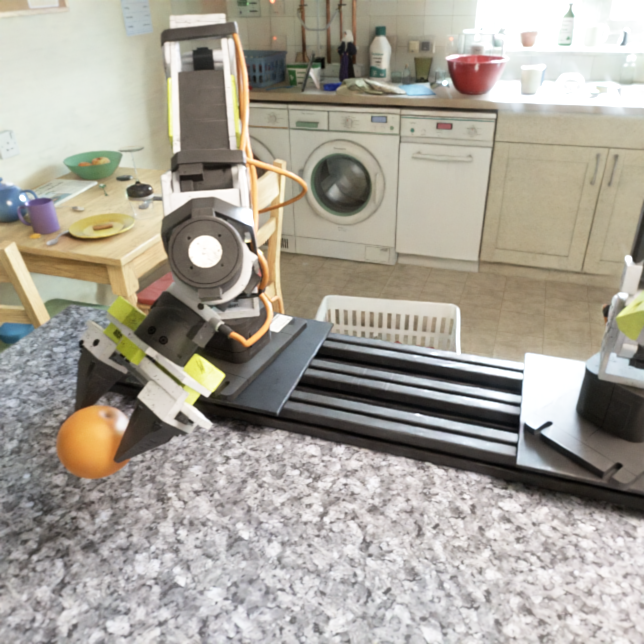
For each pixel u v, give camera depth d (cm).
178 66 65.2
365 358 85.2
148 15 275.5
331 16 323.6
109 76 257.6
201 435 76.3
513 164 276.2
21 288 145.8
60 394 84.7
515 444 68.1
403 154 287.6
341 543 61.3
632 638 51.8
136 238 177.5
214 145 59.1
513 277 309.1
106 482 69.6
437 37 310.9
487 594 55.8
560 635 52.2
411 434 69.6
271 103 300.2
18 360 92.6
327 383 80.0
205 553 60.7
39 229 180.9
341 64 310.7
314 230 327.9
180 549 61.2
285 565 59.2
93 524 64.3
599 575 57.3
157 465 71.8
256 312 78.2
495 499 65.8
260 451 73.4
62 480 70.1
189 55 71.9
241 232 52.7
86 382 57.1
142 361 53.4
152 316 54.5
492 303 285.7
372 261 325.4
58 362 91.8
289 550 60.7
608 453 63.7
